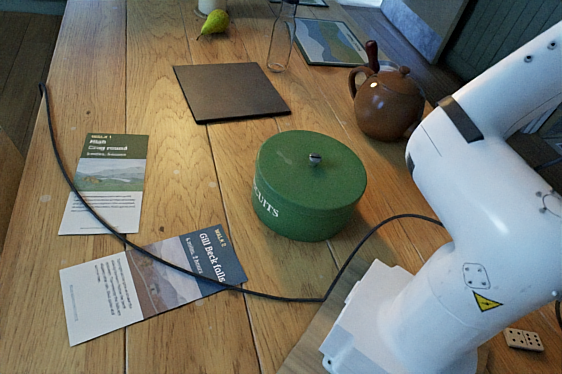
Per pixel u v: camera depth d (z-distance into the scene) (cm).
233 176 61.8
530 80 29.7
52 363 37.9
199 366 40.4
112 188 55.0
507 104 30.4
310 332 44.5
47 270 44.6
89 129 63.1
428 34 298.1
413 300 33.9
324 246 55.2
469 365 37.5
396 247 57.7
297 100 82.0
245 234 54.0
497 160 27.6
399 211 63.5
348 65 97.9
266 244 53.5
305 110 79.8
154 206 54.4
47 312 41.3
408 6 321.8
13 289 42.3
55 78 71.1
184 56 86.1
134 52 83.2
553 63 29.2
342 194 51.9
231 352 42.0
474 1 275.8
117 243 49.0
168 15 99.6
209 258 49.9
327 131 75.9
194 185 58.8
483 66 272.2
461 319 29.6
